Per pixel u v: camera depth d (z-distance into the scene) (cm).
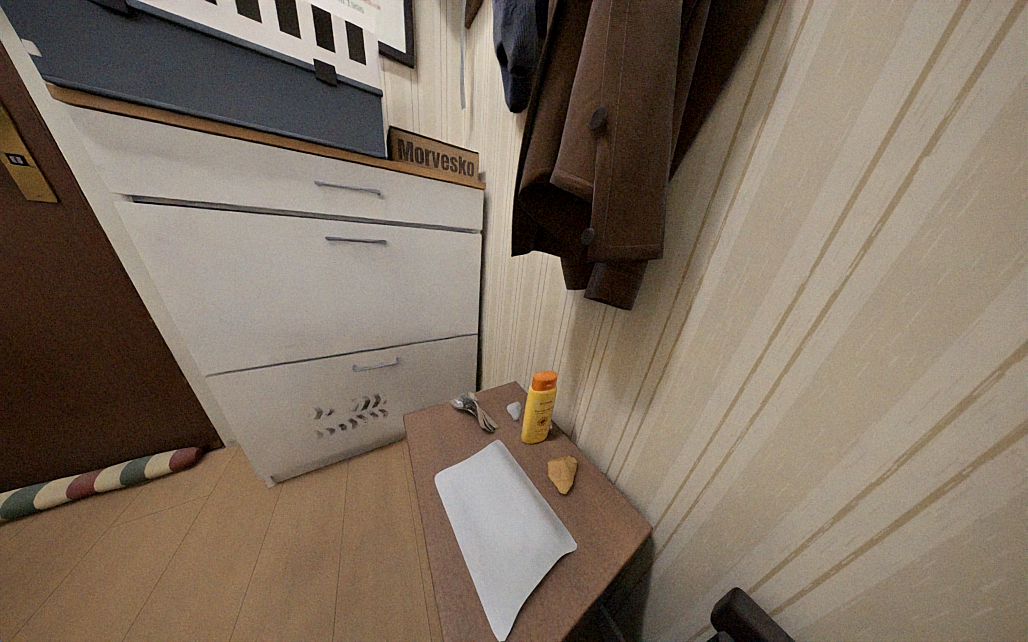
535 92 24.2
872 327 17.9
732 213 24.6
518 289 65.9
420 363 81.8
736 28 20.7
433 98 77.8
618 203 21.0
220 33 35.2
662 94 18.5
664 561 36.0
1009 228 13.3
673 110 21.7
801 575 22.8
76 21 29.5
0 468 56.5
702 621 31.8
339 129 47.8
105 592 47.5
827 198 19.1
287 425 65.3
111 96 33.3
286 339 57.9
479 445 45.4
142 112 35.6
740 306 25.0
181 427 73.4
